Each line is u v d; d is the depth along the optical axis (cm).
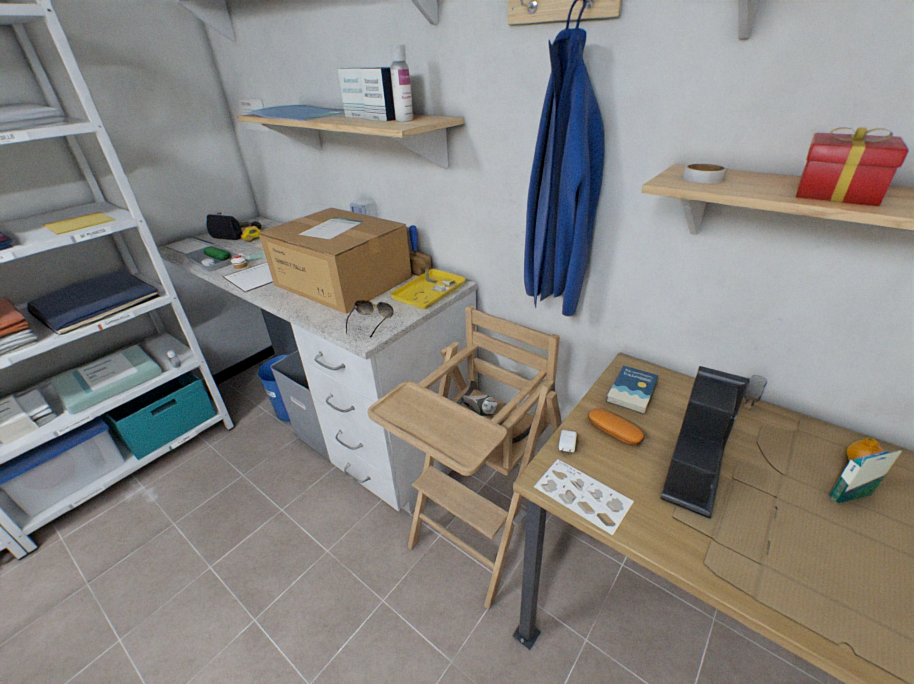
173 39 206.6
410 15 144.8
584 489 106.5
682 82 108.1
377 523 191.0
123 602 167.1
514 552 177.8
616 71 115.8
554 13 117.1
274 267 176.9
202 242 228.1
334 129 147.1
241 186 251.2
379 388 152.0
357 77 150.7
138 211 178.3
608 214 134.1
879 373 110.1
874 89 89.2
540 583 167.2
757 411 126.3
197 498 205.3
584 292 151.4
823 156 83.5
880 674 73.9
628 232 132.8
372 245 162.3
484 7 129.1
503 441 123.4
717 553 91.8
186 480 214.3
